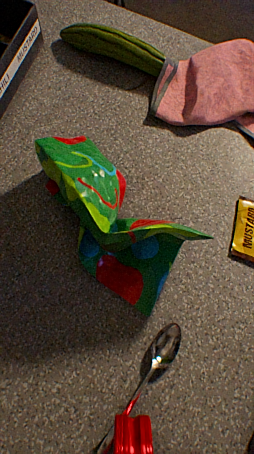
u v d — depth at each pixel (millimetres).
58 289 343
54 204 378
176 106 435
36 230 365
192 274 358
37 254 356
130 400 302
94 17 493
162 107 425
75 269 352
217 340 334
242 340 335
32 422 299
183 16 1826
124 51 431
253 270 363
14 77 418
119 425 261
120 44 428
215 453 298
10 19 454
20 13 438
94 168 328
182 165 407
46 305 337
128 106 436
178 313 341
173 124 424
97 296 343
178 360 325
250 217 380
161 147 415
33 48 443
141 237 292
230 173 407
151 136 421
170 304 344
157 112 420
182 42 485
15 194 380
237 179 405
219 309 346
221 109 431
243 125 432
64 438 295
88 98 437
